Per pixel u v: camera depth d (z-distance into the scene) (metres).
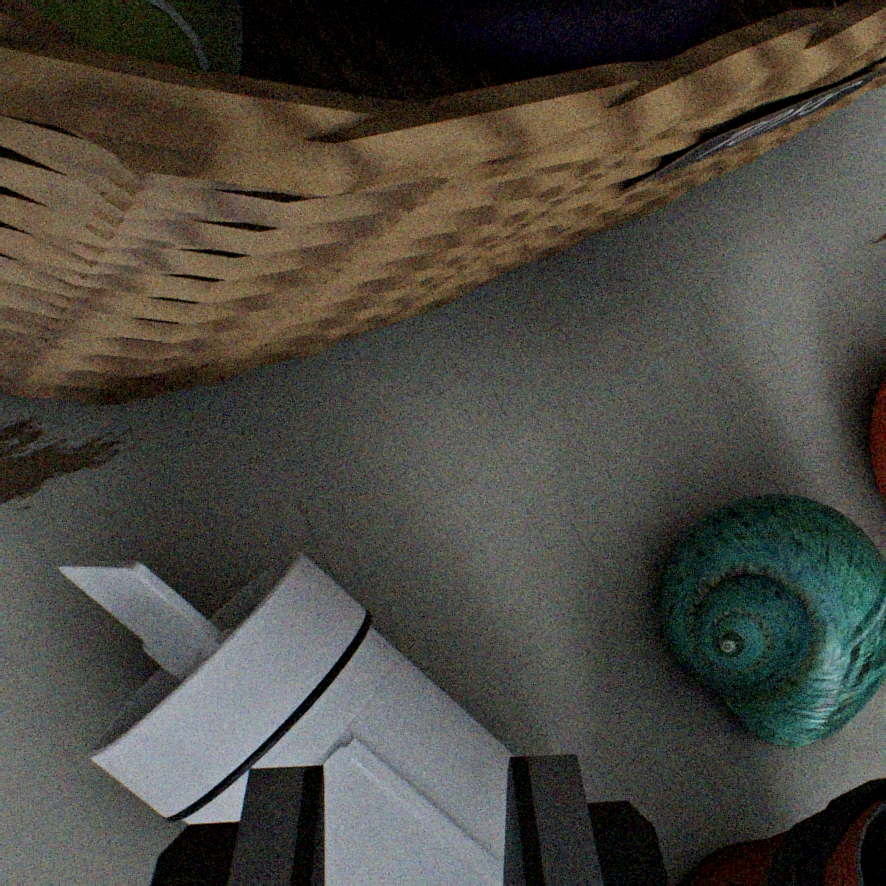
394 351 0.374
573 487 0.395
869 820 0.311
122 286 0.244
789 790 0.414
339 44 0.376
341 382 0.363
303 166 0.192
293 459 0.351
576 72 0.221
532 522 0.385
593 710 0.383
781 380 0.449
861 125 0.499
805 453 0.448
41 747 0.303
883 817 0.352
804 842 0.339
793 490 0.441
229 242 0.227
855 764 0.430
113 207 0.210
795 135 0.479
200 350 0.293
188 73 0.181
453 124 0.202
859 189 0.491
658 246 0.433
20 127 0.190
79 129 0.178
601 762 0.380
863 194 0.491
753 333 0.447
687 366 0.429
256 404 0.349
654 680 0.396
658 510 0.410
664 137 0.267
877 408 0.451
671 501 0.414
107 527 0.322
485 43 0.384
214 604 0.331
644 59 0.414
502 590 0.375
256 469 0.345
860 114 0.500
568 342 0.406
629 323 0.420
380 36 0.383
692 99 0.232
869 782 0.344
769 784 0.410
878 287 0.485
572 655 0.383
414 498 0.367
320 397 0.359
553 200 0.284
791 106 0.308
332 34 0.375
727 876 0.363
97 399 0.319
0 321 0.264
